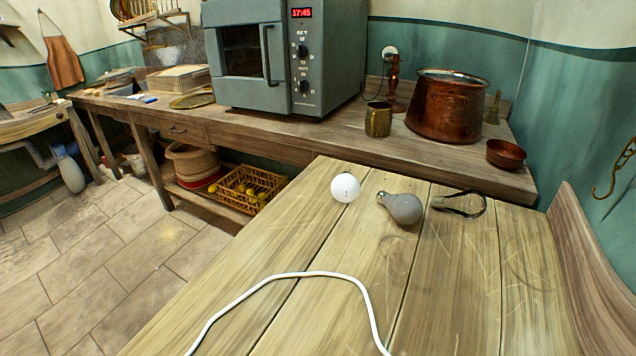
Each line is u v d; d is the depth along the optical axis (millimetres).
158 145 2350
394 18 970
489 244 401
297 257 391
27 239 1356
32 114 1346
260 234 431
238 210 1432
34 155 1555
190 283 343
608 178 275
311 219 464
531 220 443
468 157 664
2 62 1383
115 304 1072
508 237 410
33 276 1112
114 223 1595
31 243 1331
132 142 2646
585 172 346
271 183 1660
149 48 1527
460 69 957
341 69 854
